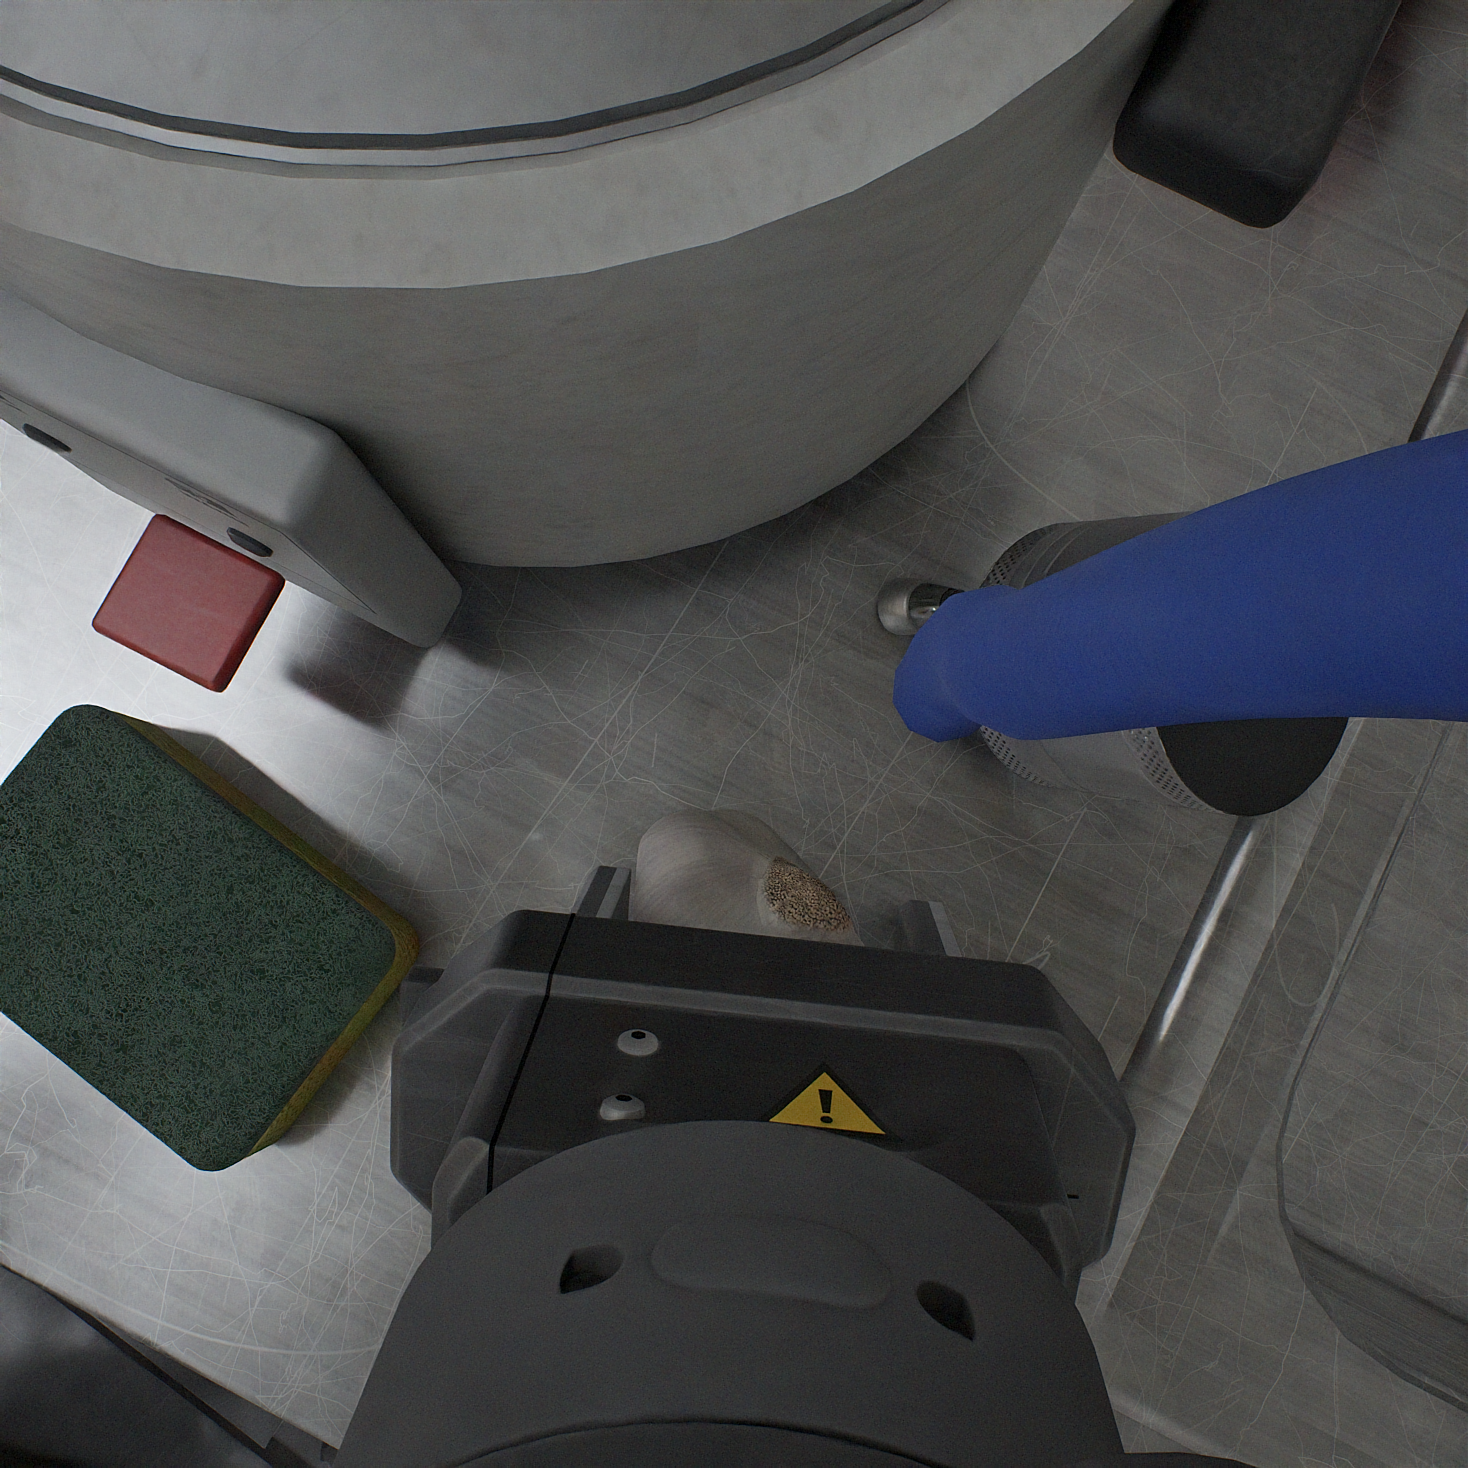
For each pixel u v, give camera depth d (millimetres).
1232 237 346
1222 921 318
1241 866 320
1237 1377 306
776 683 328
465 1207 168
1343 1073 484
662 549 294
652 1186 134
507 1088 177
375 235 157
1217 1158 312
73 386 206
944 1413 111
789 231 166
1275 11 188
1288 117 186
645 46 153
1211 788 259
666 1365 110
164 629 276
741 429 232
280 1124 297
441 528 270
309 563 235
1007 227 211
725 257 166
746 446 242
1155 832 325
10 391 211
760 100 158
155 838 290
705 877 274
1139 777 266
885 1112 181
